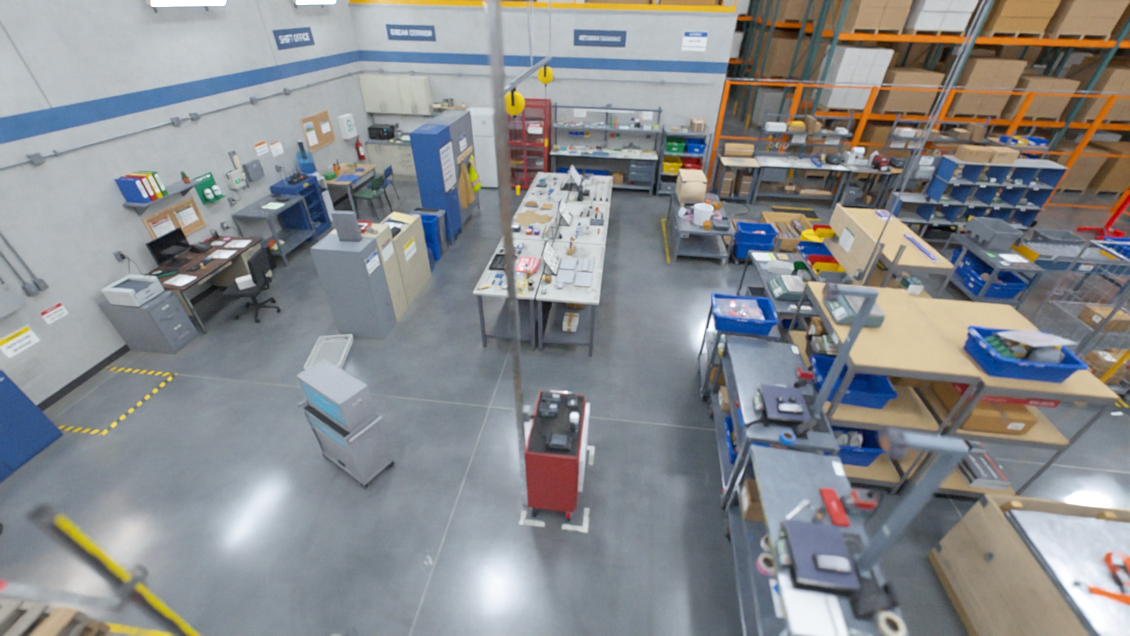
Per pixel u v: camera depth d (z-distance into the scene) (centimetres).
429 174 743.7
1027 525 296.4
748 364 408.2
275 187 770.4
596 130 1034.9
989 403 363.9
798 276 546.2
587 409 390.3
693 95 969.9
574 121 1029.4
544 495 374.2
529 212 736.6
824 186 1036.0
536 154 1082.9
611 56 946.1
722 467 406.6
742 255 771.1
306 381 376.8
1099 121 909.8
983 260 650.0
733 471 365.7
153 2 545.7
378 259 560.6
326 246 528.2
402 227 633.4
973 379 334.7
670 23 900.8
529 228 679.1
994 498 323.4
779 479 307.7
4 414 410.7
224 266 613.1
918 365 340.5
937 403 391.4
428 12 939.7
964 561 336.9
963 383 368.6
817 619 238.3
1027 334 342.6
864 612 236.2
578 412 380.1
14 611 277.8
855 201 1001.7
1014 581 296.3
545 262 599.8
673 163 1049.7
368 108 1039.5
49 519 160.6
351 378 380.7
